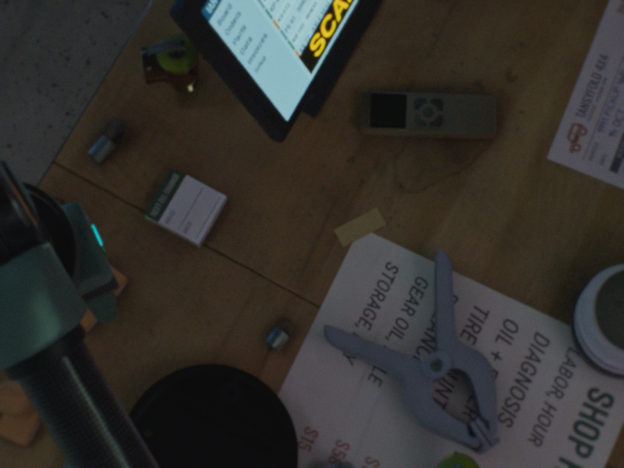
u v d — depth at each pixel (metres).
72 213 0.706
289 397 1.306
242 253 1.342
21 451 1.299
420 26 1.396
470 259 1.336
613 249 1.336
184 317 1.327
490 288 1.329
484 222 1.345
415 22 1.397
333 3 1.248
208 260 1.341
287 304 1.329
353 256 1.339
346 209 1.351
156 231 1.349
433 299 1.327
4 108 2.394
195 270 1.338
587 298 1.269
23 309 0.593
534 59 1.385
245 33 1.165
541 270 1.332
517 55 1.386
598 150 1.360
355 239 1.342
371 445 1.294
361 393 1.306
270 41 1.195
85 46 2.419
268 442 1.268
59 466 1.295
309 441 1.296
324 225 1.347
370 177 1.358
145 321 1.327
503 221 1.345
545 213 1.346
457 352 1.282
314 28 1.238
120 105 1.381
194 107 1.379
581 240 1.339
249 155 1.366
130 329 1.325
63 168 1.367
